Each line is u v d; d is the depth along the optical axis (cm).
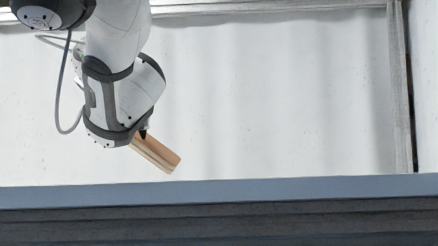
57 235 139.6
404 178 136.6
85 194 139.7
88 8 147.2
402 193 136.1
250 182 138.2
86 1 146.6
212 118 277.9
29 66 285.9
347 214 138.1
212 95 279.7
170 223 139.8
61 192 140.1
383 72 277.5
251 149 274.6
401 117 268.2
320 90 277.1
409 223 136.0
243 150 274.2
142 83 178.5
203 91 279.5
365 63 277.2
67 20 145.6
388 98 275.7
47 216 140.4
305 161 272.7
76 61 179.7
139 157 276.7
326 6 278.0
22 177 278.7
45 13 143.0
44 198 140.1
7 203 140.3
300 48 280.4
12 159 280.7
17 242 139.9
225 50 282.0
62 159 279.0
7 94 284.8
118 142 177.2
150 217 139.2
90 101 170.7
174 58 284.2
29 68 285.8
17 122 283.2
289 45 281.0
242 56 281.3
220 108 278.7
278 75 280.0
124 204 138.9
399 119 267.2
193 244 183.8
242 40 282.6
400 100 269.4
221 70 281.2
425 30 247.6
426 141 259.5
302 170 272.3
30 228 141.2
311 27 281.9
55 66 286.7
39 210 140.7
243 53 281.6
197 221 139.5
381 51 279.1
